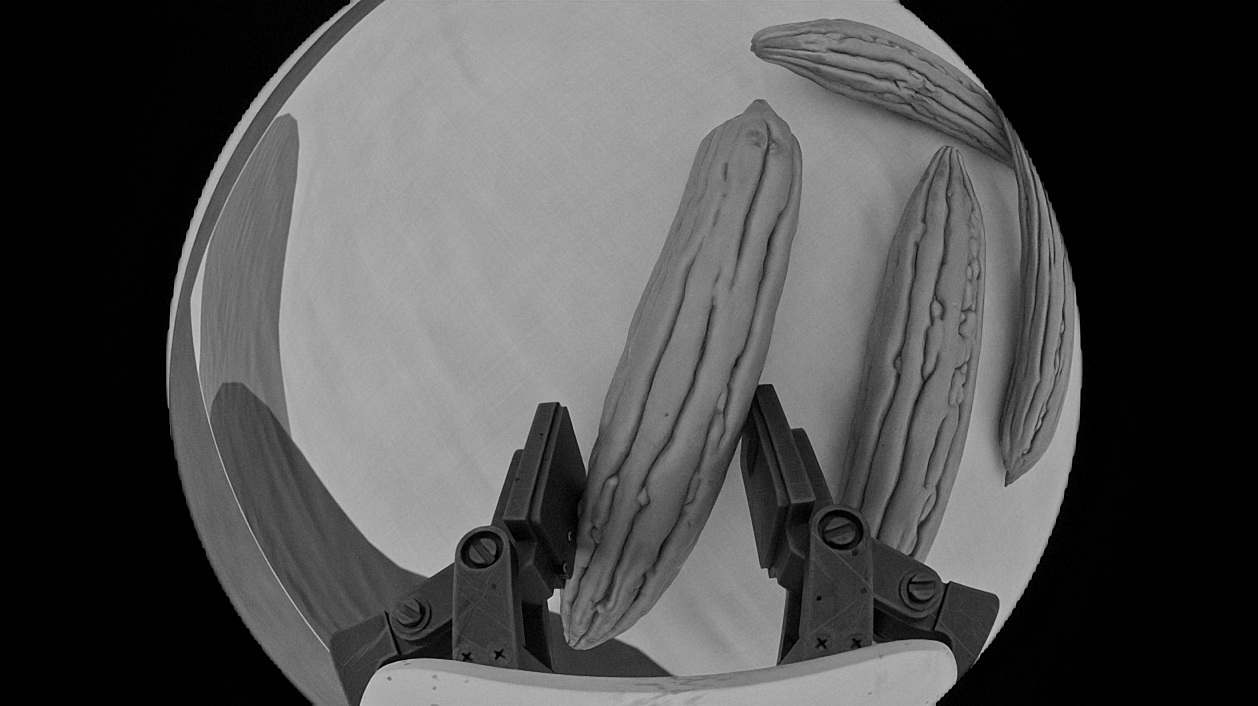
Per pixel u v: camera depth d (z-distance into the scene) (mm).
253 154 166
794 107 113
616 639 134
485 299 135
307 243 151
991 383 106
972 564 108
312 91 152
